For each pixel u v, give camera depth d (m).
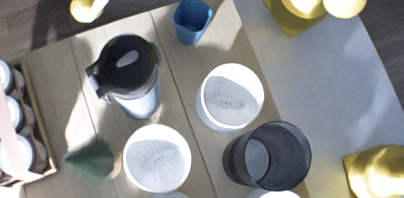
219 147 0.663
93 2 0.567
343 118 0.785
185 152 0.591
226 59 0.701
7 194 0.593
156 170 0.621
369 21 1.669
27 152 0.524
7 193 0.593
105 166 0.544
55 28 1.468
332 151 0.765
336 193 0.746
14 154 0.519
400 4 1.727
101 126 0.645
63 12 1.488
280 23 0.811
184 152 0.597
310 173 0.749
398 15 1.707
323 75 0.802
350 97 0.799
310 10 0.747
